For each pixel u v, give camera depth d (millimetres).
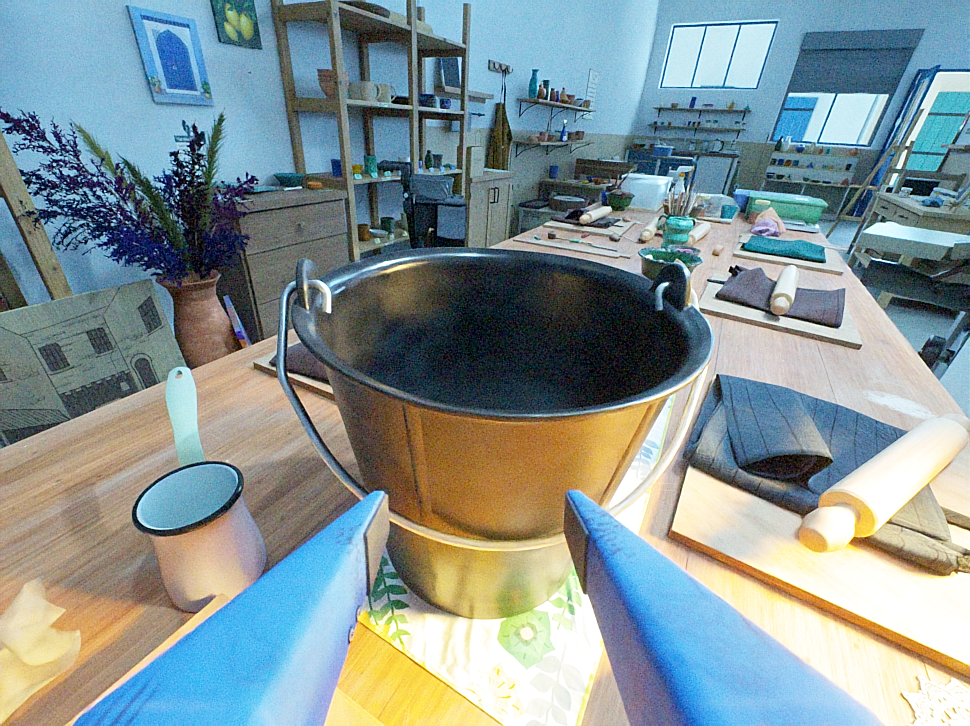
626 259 1470
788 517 477
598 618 107
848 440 592
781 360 850
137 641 346
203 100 1799
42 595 374
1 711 302
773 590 413
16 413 1143
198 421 593
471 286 470
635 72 7496
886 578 415
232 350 1604
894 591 404
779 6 6982
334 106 2002
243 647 75
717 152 7936
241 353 765
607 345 423
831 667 355
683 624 80
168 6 1625
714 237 1872
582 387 456
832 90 7096
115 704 64
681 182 2650
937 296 1387
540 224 4632
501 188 3593
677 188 2666
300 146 2230
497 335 492
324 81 2052
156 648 317
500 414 202
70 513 450
